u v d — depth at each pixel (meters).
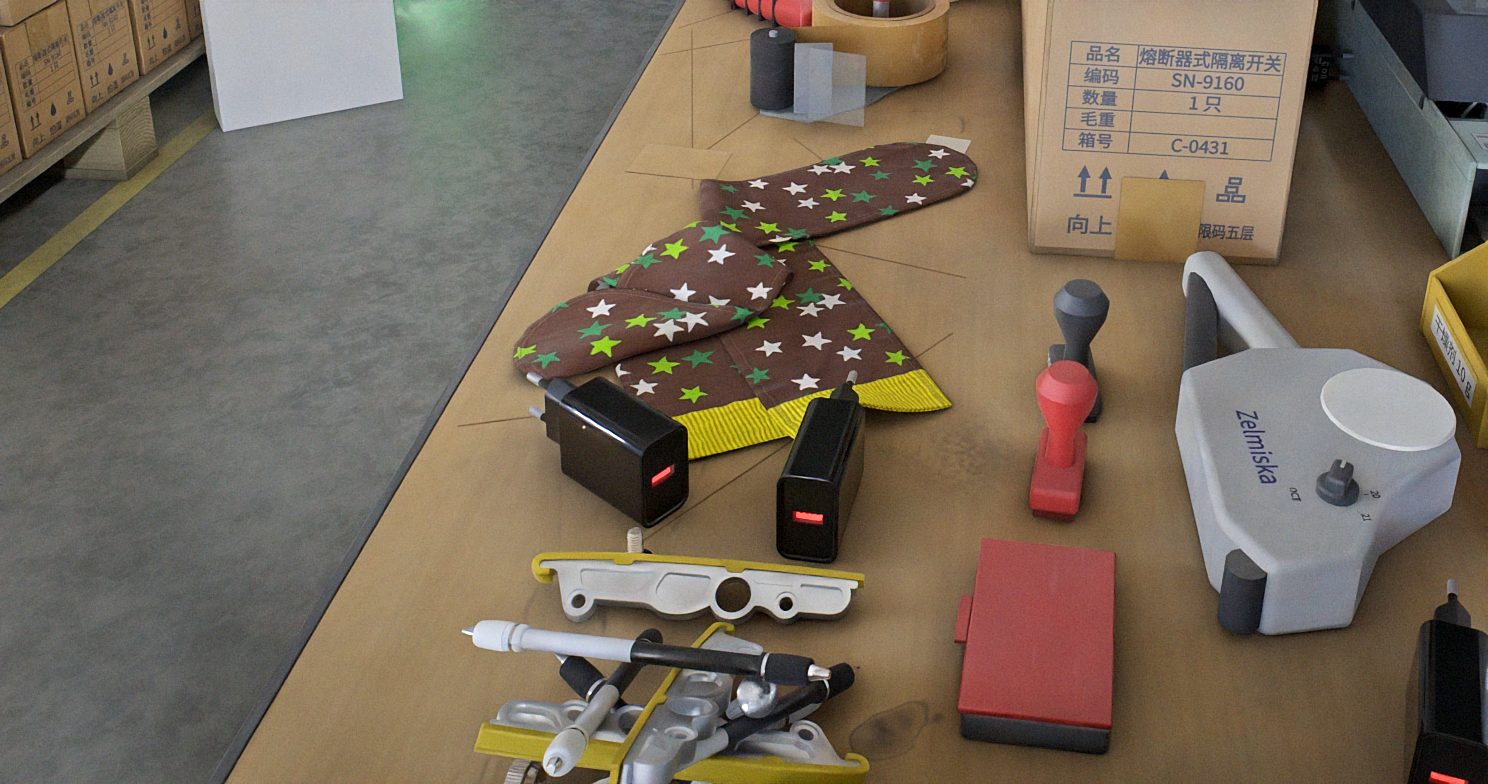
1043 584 0.582
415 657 0.546
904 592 0.594
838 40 1.039
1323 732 0.541
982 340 0.768
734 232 0.815
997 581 0.582
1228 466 0.625
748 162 0.941
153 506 1.652
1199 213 0.846
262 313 2.020
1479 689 0.509
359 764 0.500
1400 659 0.578
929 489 0.654
